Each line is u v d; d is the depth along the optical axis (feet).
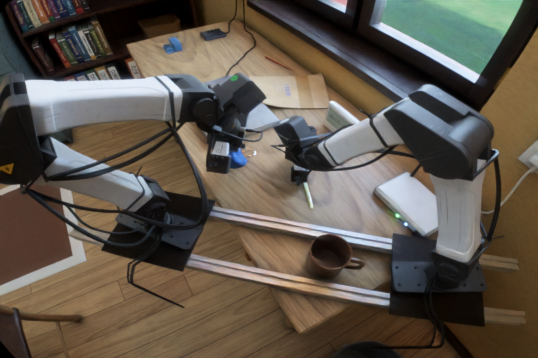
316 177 2.540
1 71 4.072
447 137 1.019
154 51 3.976
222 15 5.292
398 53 2.742
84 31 5.140
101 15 5.665
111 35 6.126
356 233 2.090
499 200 1.287
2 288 3.911
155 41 4.185
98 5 5.066
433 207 2.236
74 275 4.180
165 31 6.021
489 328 2.873
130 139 6.104
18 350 2.234
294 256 2.071
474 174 1.076
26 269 4.164
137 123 6.438
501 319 1.677
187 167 5.621
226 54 3.904
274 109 3.139
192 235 2.004
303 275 1.983
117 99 1.116
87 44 5.370
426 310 1.662
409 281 1.813
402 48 2.670
